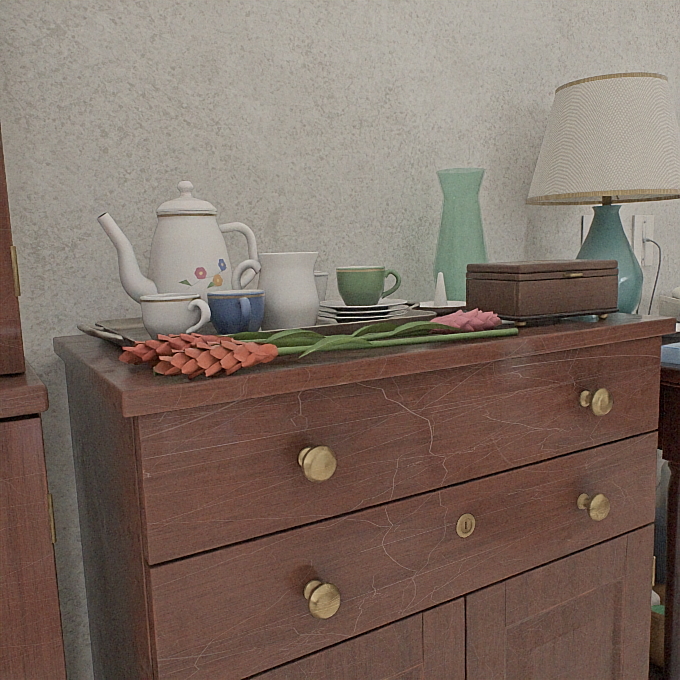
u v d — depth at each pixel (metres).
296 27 1.011
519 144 1.273
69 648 0.936
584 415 0.811
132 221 0.917
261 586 0.603
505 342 0.712
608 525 0.859
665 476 1.455
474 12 1.183
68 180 0.869
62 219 0.871
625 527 0.879
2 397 0.528
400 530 0.680
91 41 0.866
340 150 1.073
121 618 0.684
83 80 0.866
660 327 0.851
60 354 0.809
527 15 1.248
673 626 1.004
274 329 0.762
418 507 0.689
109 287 0.911
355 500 0.647
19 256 0.849
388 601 0.682
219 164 0.972
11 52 0.820
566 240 1.369
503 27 1.221
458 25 1.168
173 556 0.556
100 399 0.662
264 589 0.605
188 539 0.561
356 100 1.079
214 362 0.549
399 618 0.693
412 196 1.157
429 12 1.133
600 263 0.844
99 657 0.866
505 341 0.712
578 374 0.797
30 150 0.843
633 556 0.895
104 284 0.907
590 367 0.807
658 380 0.881
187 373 0.539
